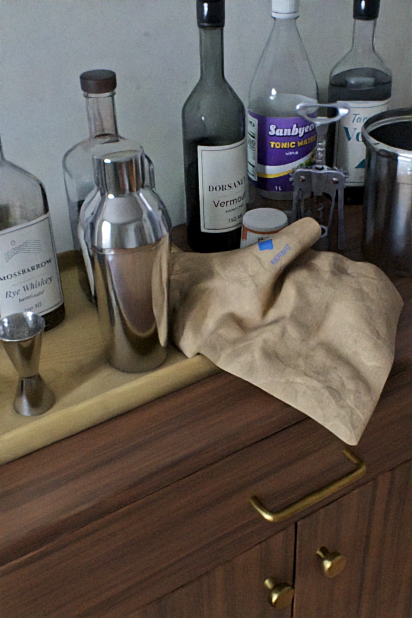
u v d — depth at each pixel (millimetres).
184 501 704
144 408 731
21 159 886
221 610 825
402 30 1116
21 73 840
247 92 1016
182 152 923
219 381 762
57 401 731
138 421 716
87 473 663
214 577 788
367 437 826
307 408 729
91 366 774
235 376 768
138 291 701
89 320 841
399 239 888
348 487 852
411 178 830
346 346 776
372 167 876
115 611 723
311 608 936
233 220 940
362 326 782
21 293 779
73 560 657
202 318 785
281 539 826
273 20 987
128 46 894
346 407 739
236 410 726
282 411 724
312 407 730
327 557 861
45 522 620
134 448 687
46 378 760
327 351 765
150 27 898
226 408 729
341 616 991
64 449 688
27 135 877
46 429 680
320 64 1062
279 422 725
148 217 672
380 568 989
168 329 767
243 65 994
